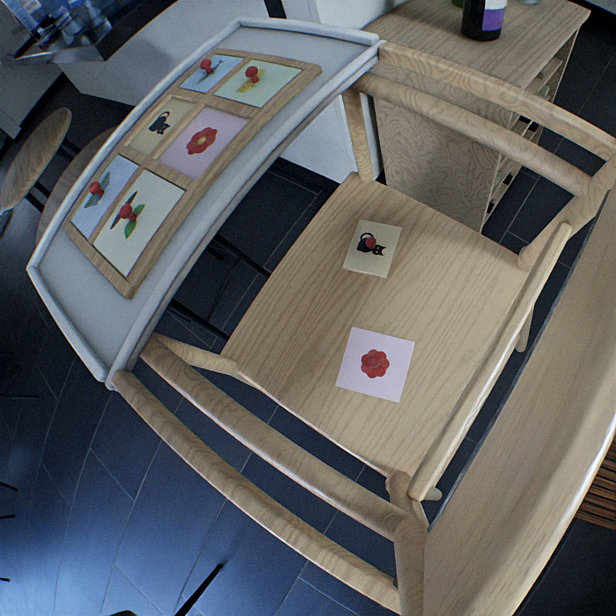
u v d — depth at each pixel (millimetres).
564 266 1080
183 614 635
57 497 887
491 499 113
